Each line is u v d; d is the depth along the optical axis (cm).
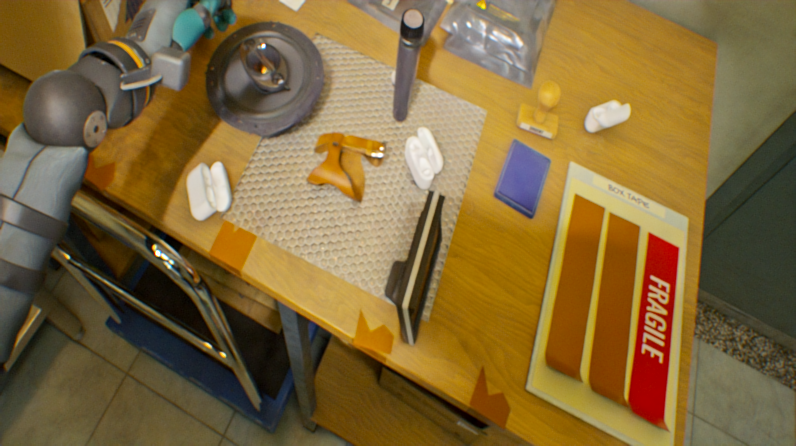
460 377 61.7
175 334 120.3
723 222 134.6
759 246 134.7
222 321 72.4
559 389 61.9
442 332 63.7
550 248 70.5
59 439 123.4
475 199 72.4
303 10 83.6
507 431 60.4
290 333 78.6
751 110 99.4
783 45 89.0
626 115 76.3
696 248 73.3
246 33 72.6
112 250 129.1
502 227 71.0
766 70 93.1
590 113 77.5
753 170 107.5
